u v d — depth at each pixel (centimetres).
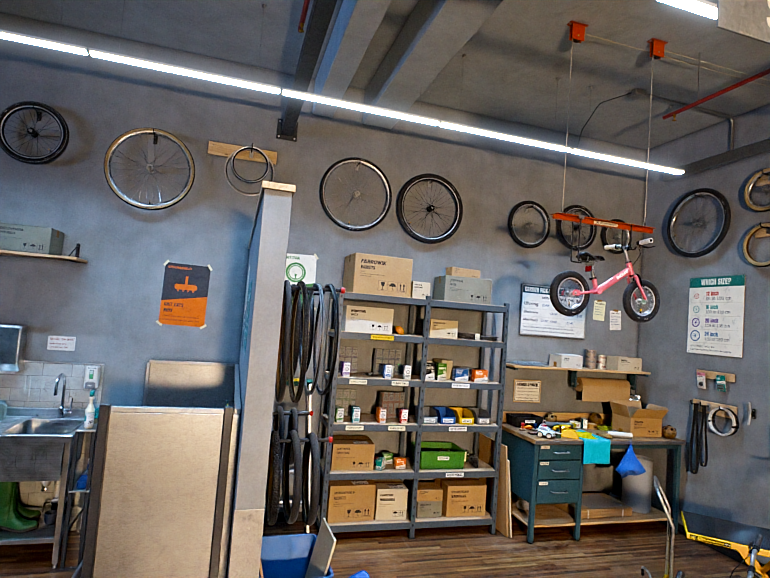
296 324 320.6
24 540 328.6
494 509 444.9
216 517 226.7
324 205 446.0
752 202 434.9
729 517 436.7
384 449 464.5
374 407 463.0
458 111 497.6
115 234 404.2
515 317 509.3
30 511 359.6
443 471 432.4
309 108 453.8
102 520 216.9
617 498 510.9
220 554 230.5
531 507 430.0
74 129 397.9
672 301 514.0
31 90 390.0
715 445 455.1
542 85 434.7
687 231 504.2
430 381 431.0
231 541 213.9
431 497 435.7
